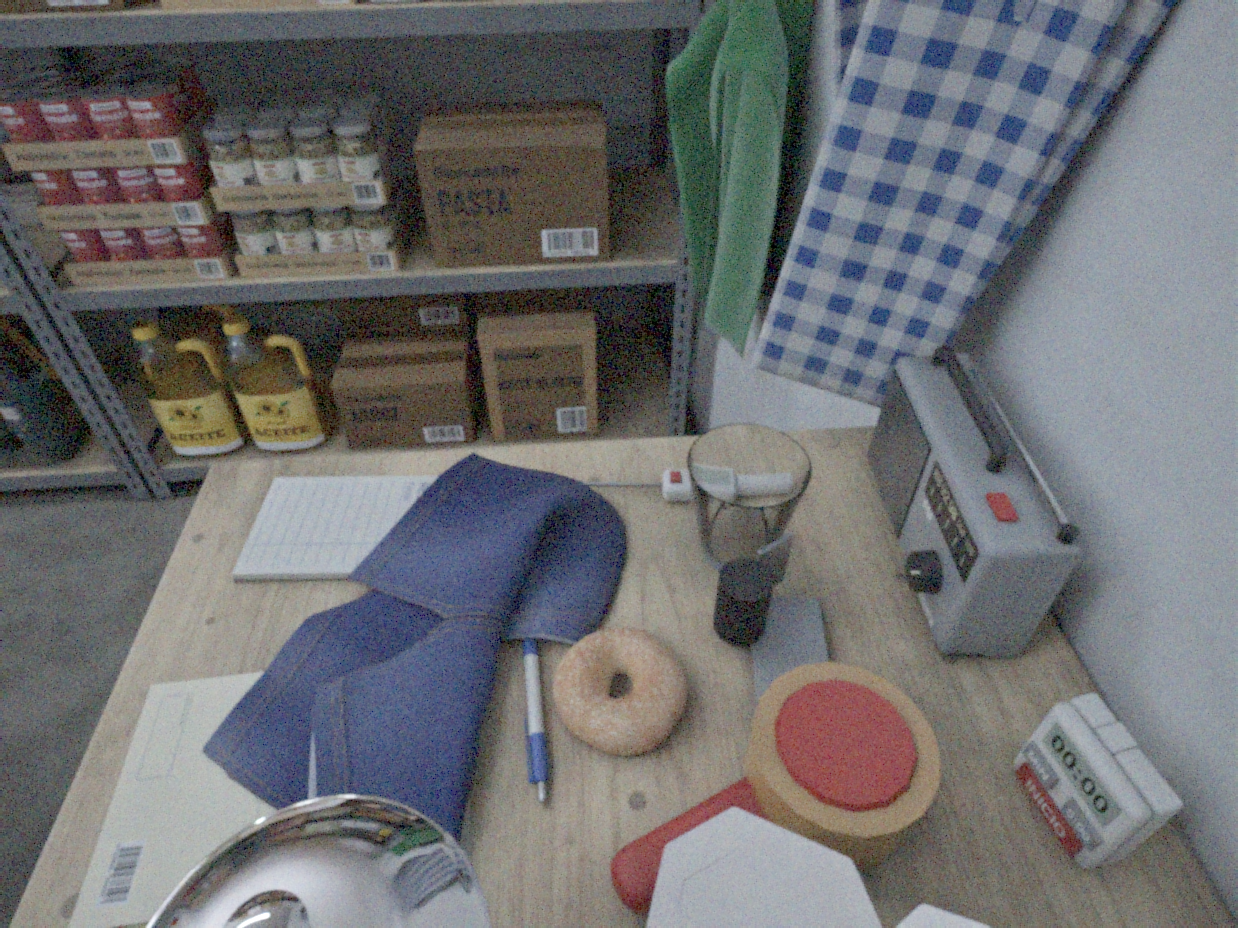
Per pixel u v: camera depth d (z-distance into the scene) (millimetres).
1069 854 430
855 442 691
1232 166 390
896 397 587
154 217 1460
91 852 441
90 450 1893
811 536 610
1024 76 471
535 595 552
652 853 409
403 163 2000
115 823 451
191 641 543
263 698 505
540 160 1447
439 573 556
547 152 1438
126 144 1369
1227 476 404
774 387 1282
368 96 1511
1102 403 495
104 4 1226
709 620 553
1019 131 487
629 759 478
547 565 572
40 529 1839
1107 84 451
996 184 511
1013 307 587
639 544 606
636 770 473
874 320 600
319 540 600
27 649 1596
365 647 530
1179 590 441
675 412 1848
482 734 491
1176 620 444
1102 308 490
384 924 207
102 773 474
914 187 533
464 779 449
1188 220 419
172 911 218
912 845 440
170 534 1825
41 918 416
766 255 1085
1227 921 411
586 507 586
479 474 652
